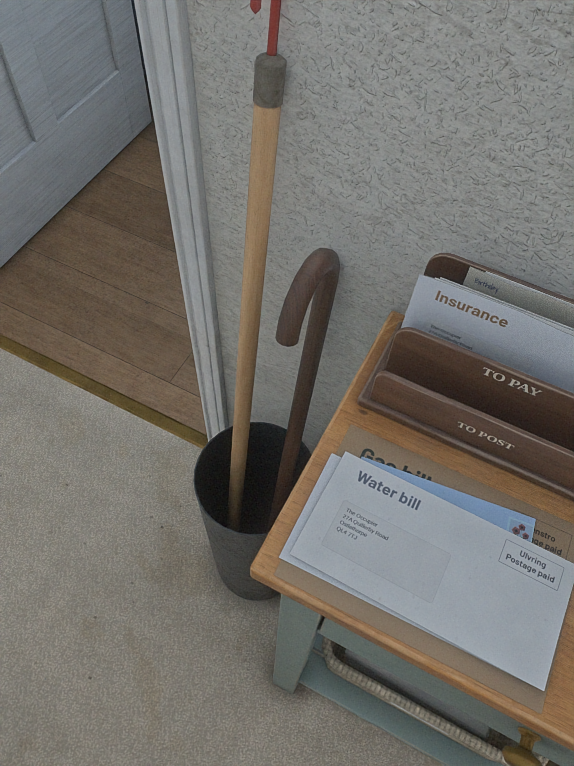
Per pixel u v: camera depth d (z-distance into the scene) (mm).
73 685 1196
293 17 497
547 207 519
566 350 532
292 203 655
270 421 1081
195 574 1313
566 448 581
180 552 1336
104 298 1696
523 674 482
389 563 526
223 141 634
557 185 500
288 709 1184
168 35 550
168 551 1337
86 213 1865
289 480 988
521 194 521
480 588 517
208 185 695
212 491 1116
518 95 461
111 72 1833
